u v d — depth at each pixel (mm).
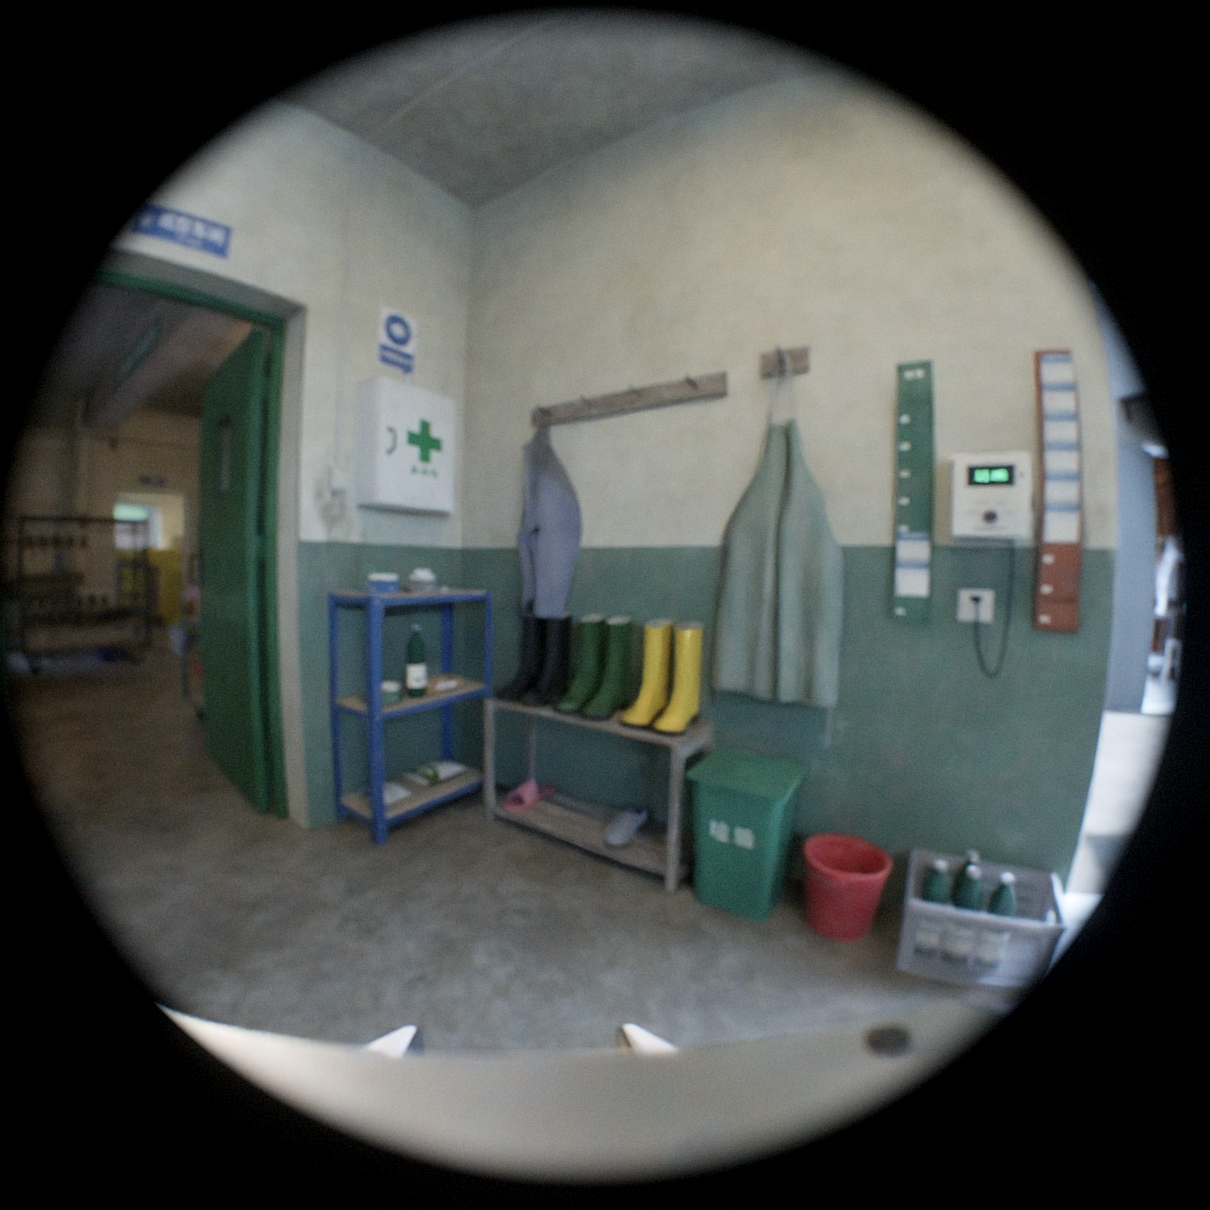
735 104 1674
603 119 1849
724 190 1728
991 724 1360
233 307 1738
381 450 1953
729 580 1723
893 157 1401
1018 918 1278
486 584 2462
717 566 1814
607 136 1946
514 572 2358
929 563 1431
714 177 1745
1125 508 3493
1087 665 1218
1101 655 1197
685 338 1847
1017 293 1258
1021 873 1284
